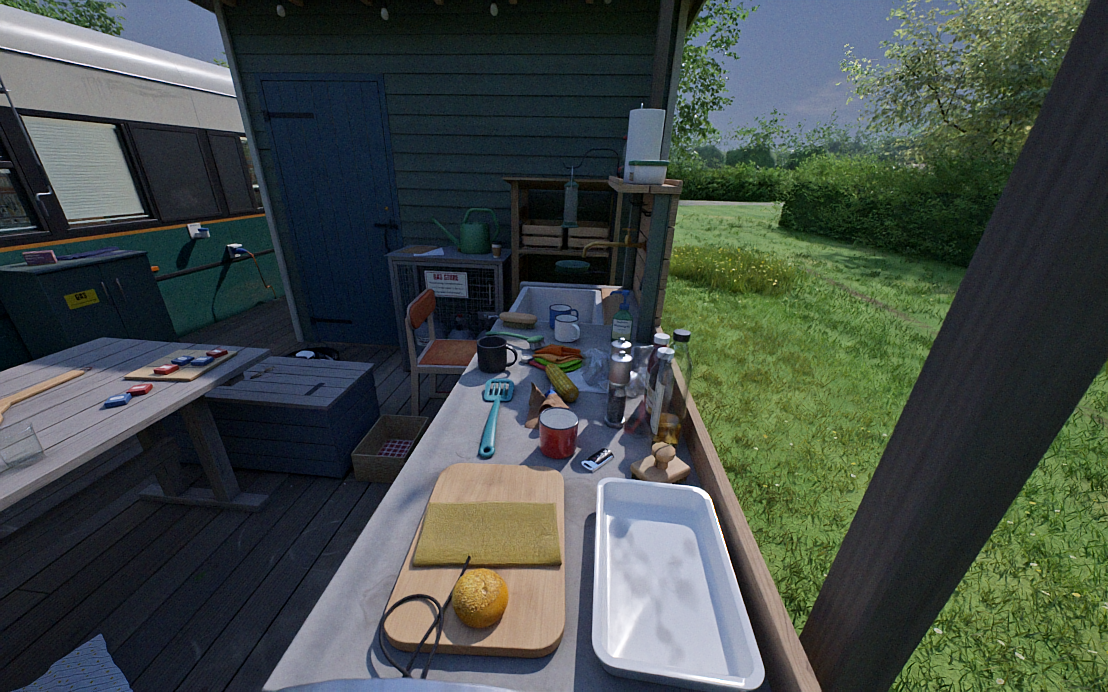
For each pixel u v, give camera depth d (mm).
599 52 2550
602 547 607
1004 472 342
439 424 964
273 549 1677
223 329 3863
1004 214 313
